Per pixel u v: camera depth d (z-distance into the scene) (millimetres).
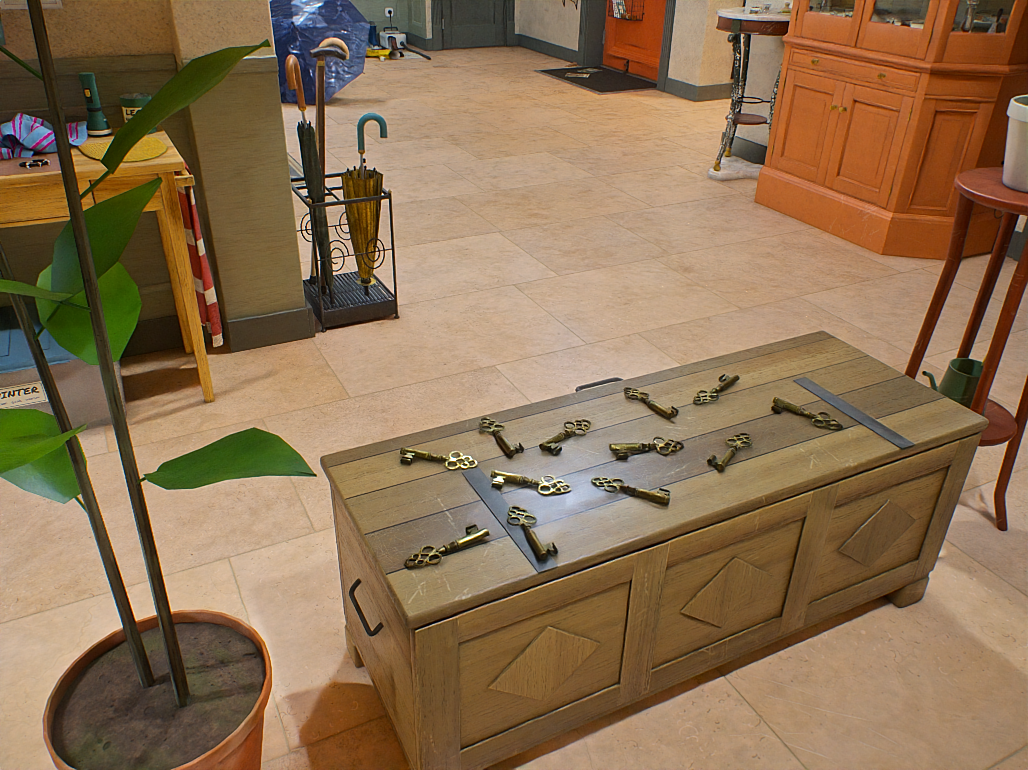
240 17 2525
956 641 1879
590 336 3145
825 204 4145
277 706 1696
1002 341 1865
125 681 1401
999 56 3452
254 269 2896
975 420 1734
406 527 1409
